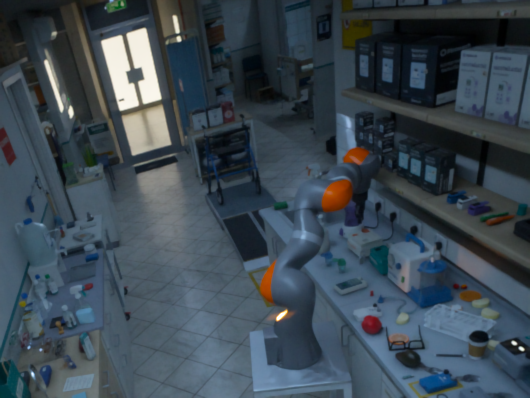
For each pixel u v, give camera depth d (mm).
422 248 2173
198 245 5484
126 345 3706
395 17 1876
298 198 2039
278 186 6374
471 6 1506
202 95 8308
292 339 2116
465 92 1718
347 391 2081
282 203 3465
